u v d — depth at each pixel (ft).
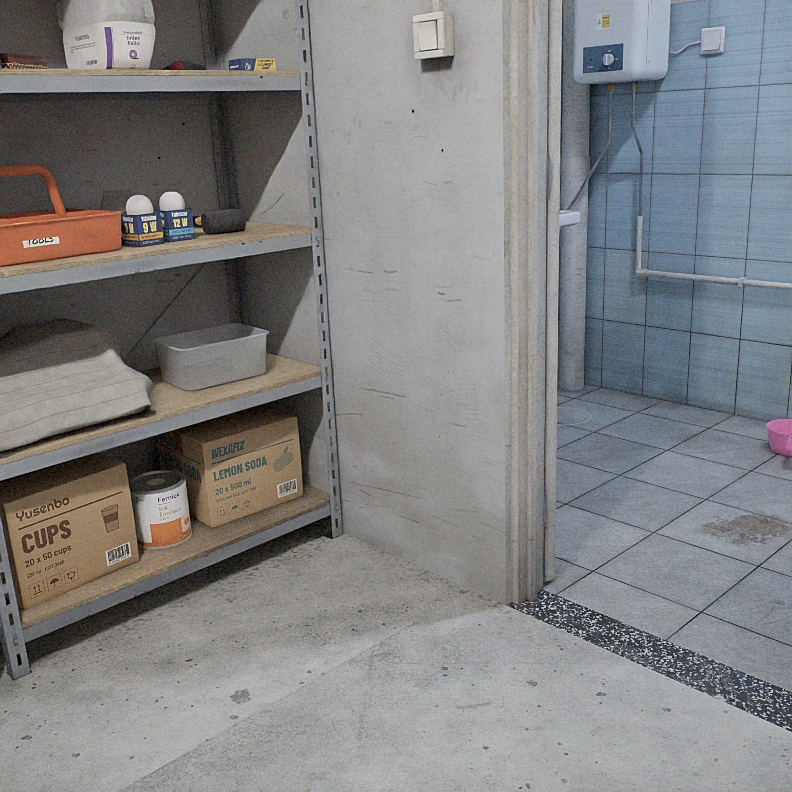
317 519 8.141
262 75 6.863
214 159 8.258
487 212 6.237
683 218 11.068
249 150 8.065
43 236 6.130
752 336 10.787
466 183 6.313
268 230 7.453
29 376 6.494
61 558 6.669
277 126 7.693
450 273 6.632
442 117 6.327
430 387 7.085
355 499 8.167
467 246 6.447
